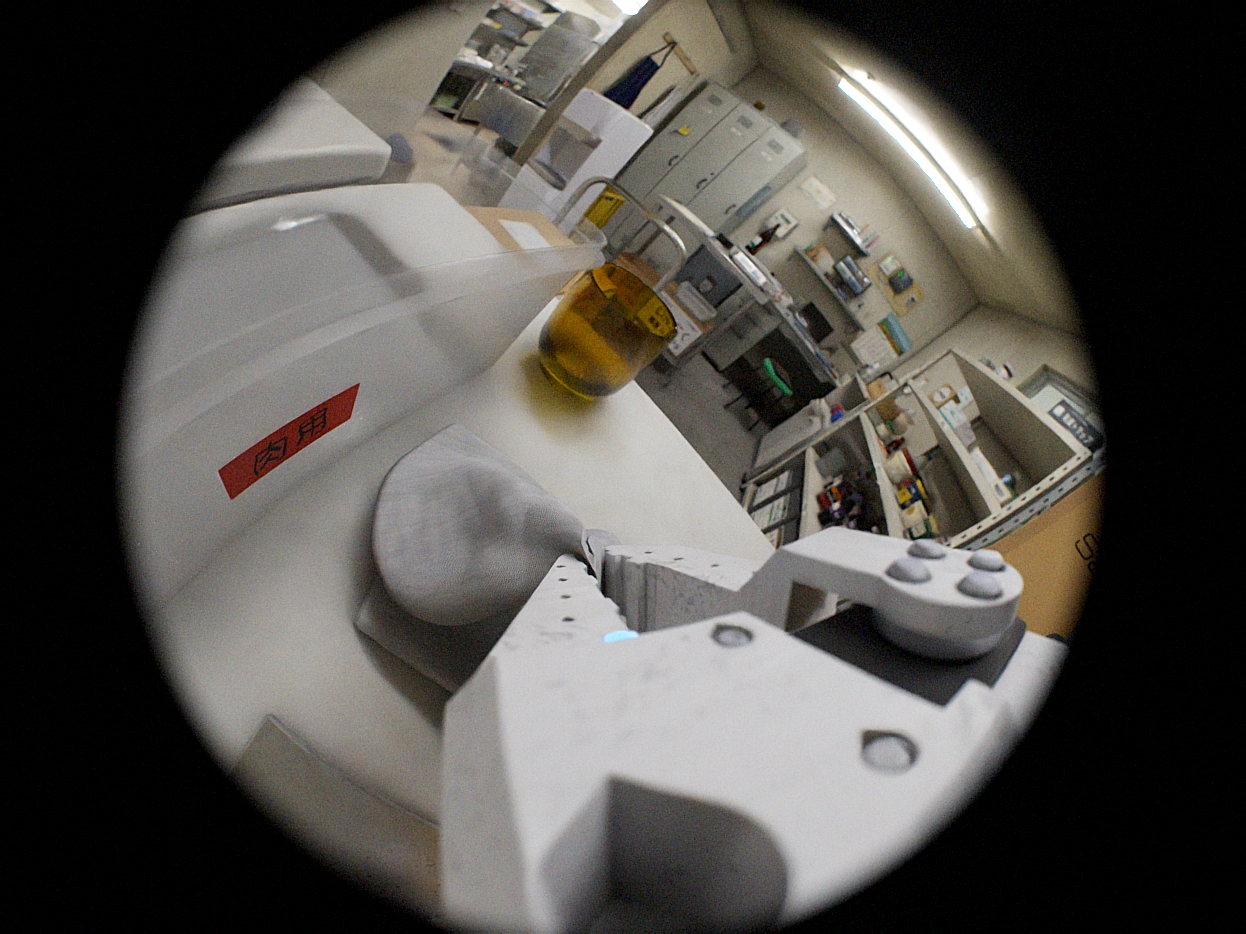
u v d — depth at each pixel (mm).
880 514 1628
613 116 1178
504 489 116
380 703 115
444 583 105
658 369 2313
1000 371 869
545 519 101
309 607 116
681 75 1603
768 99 1967
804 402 3207
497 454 197
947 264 1971
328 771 79
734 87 2018
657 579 80
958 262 1865
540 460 238
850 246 2383
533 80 2875
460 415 216
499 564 102
